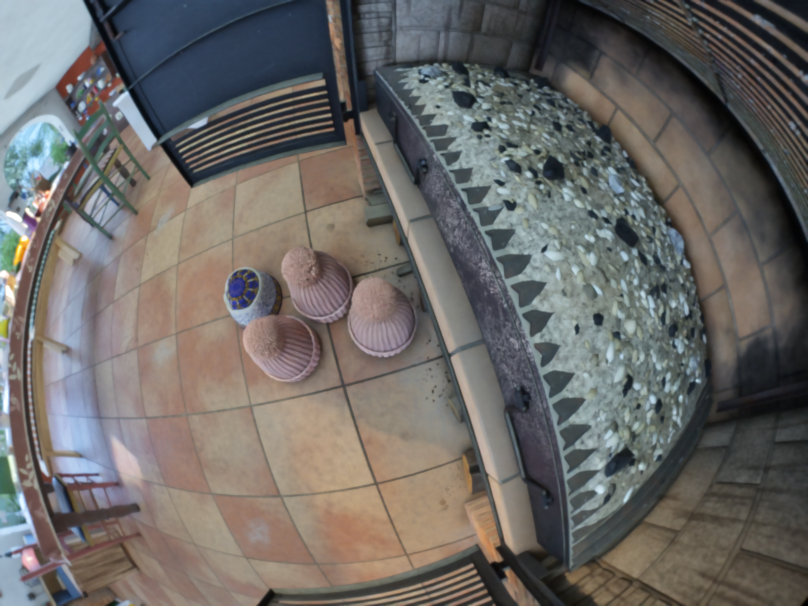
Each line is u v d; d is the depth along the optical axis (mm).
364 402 751
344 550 561
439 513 619
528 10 283
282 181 1043
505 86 376
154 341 799
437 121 354
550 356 235
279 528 580
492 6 295
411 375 777
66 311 830
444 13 331
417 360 792
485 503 569
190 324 827
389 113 436
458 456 689
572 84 394
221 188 1054
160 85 269
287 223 963
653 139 255
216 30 219
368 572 520
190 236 965
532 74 468
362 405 748
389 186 505
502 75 406
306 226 956
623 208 267
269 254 919
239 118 479
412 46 428
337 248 921
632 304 225
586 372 216
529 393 264
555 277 251
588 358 218
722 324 171
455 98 327
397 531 596
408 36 397
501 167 295
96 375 704
